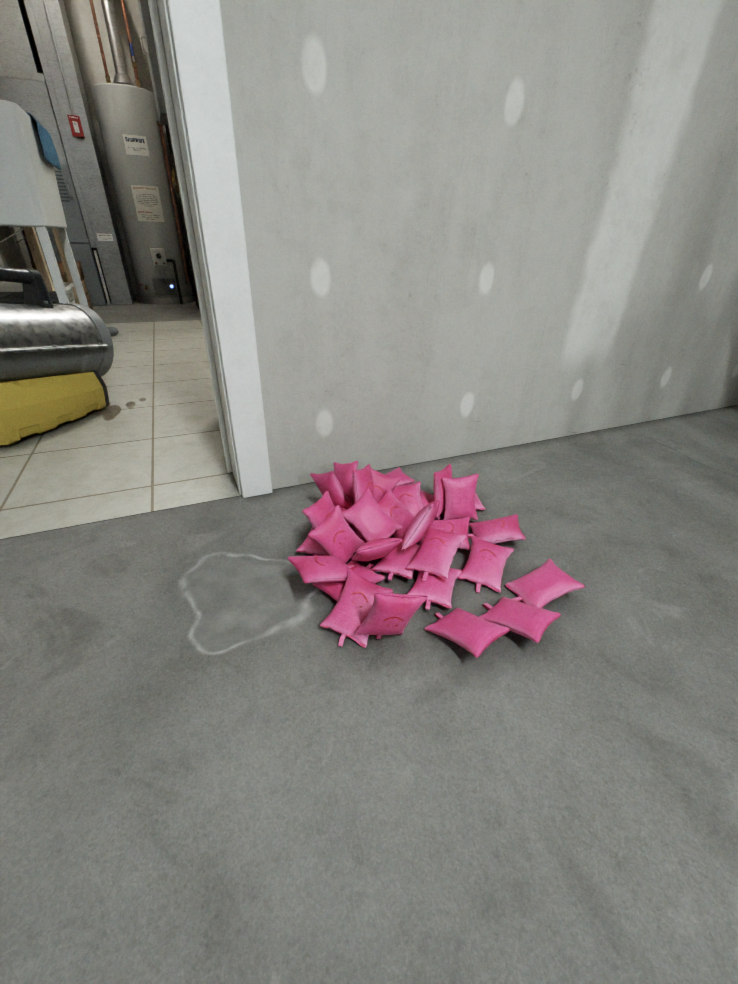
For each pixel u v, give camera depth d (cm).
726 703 56.7
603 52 83.5
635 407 143.0
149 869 40.3
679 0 84.4
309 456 101.6
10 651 60.8
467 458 119.7
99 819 43.6
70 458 113.2
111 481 103.1
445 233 88.5
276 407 92.3
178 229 359.4
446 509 88.5
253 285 78.9
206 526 88.3
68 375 129.2
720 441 135.4
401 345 97.0
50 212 154.8
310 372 91.5
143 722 52.4
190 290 389.9
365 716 53.9
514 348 110.4
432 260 90.2
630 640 65.5
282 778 47.4
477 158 83.7
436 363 103.1
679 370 142.8
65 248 183.6
